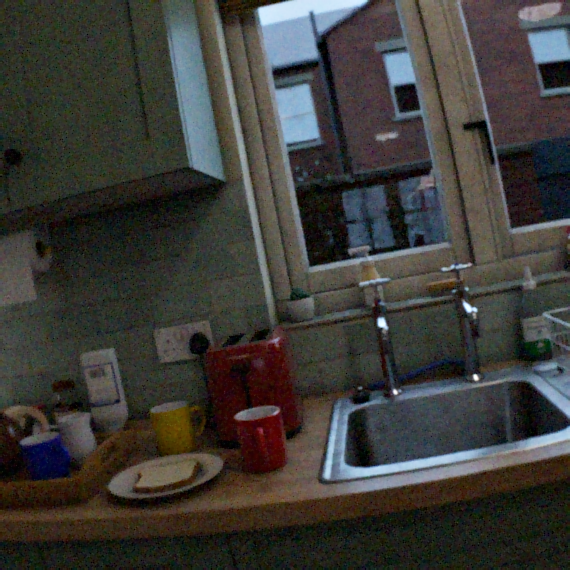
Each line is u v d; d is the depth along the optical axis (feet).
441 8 4.761
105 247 4.880
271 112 5.078
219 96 4.700
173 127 3.685
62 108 3.805
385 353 3.815
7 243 4.151
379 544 2.842
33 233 4.211
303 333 4.708
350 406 4.165
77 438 3.673
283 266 5.084
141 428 4.630
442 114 4.889
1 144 3.868
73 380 4.771
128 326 4.895
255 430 3.103
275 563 2.920
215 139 4.545
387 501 2.663
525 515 2.736
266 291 4.797
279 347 3.757
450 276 4.906
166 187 4.329
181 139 3.683
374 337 4.636
